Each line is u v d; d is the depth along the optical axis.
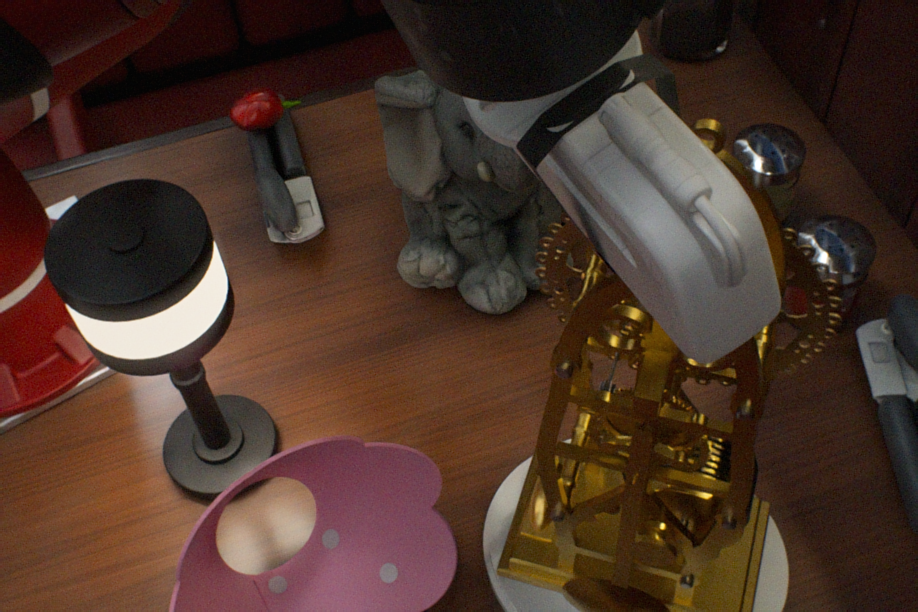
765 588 0.778
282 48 1.697
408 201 0.951
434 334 0.945
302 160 1.044
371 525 0.812
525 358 0.925
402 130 0.897
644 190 0.337
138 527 0.854
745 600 0.763
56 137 1.309
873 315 0.930
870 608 0.784
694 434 0.583
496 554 0.805
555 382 0.586
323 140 1.090
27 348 0.905
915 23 0.877
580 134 0.353
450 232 0.917
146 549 0.843
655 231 0.331
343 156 1.075
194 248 0.669
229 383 0.928
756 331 0.376
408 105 0.856
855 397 0.885
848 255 0.851
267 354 0.943
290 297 0.977
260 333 0.956
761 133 0.931
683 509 0.682
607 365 0.916
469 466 0.869
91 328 0.678
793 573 0.802
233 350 0.947
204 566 0.760
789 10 1.059
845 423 0.872
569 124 0.356
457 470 0.867
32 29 0.229
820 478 0.845
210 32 1.550
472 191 0.889
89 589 0.826
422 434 0.888
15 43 0.226
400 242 1.007
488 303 0.929
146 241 0.674
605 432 0.651
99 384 0.935
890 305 0.881
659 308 0.372
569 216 0.386
